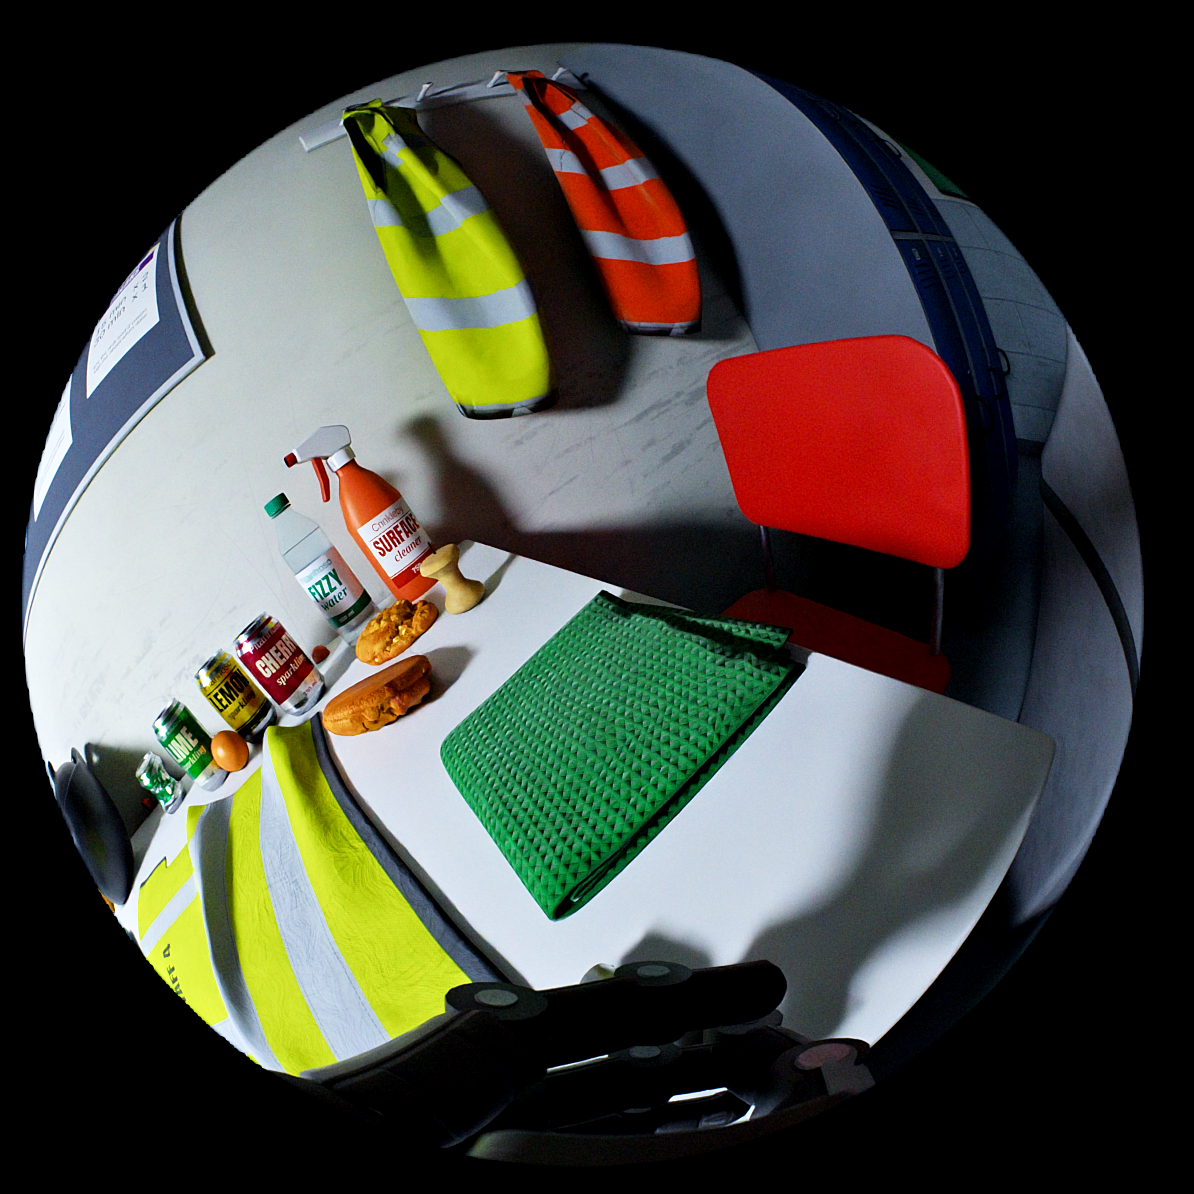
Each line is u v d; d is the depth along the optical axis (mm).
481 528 756
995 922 383
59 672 383
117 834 348
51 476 296
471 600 457
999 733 121
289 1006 142
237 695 456
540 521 803
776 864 138
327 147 412
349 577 547
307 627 649
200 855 268
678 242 637
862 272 616
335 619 542
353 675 488
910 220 549
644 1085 56
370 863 222
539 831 185
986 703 746
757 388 540
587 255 726
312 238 494
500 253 491
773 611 685
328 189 466
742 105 436
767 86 320
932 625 449
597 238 636
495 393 620
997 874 83
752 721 193
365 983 153
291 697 453
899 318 625
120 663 481
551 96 460
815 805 149
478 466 731
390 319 605
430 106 451
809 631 612
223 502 546
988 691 762
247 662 427
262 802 343
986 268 807
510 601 436
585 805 188
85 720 431
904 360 335
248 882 250
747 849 149
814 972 99
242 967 171
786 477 577
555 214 675
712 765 185
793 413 509
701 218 790
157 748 532
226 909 226
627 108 608
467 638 415
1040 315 687
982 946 363
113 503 434
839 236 590
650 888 154
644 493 893
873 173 472
